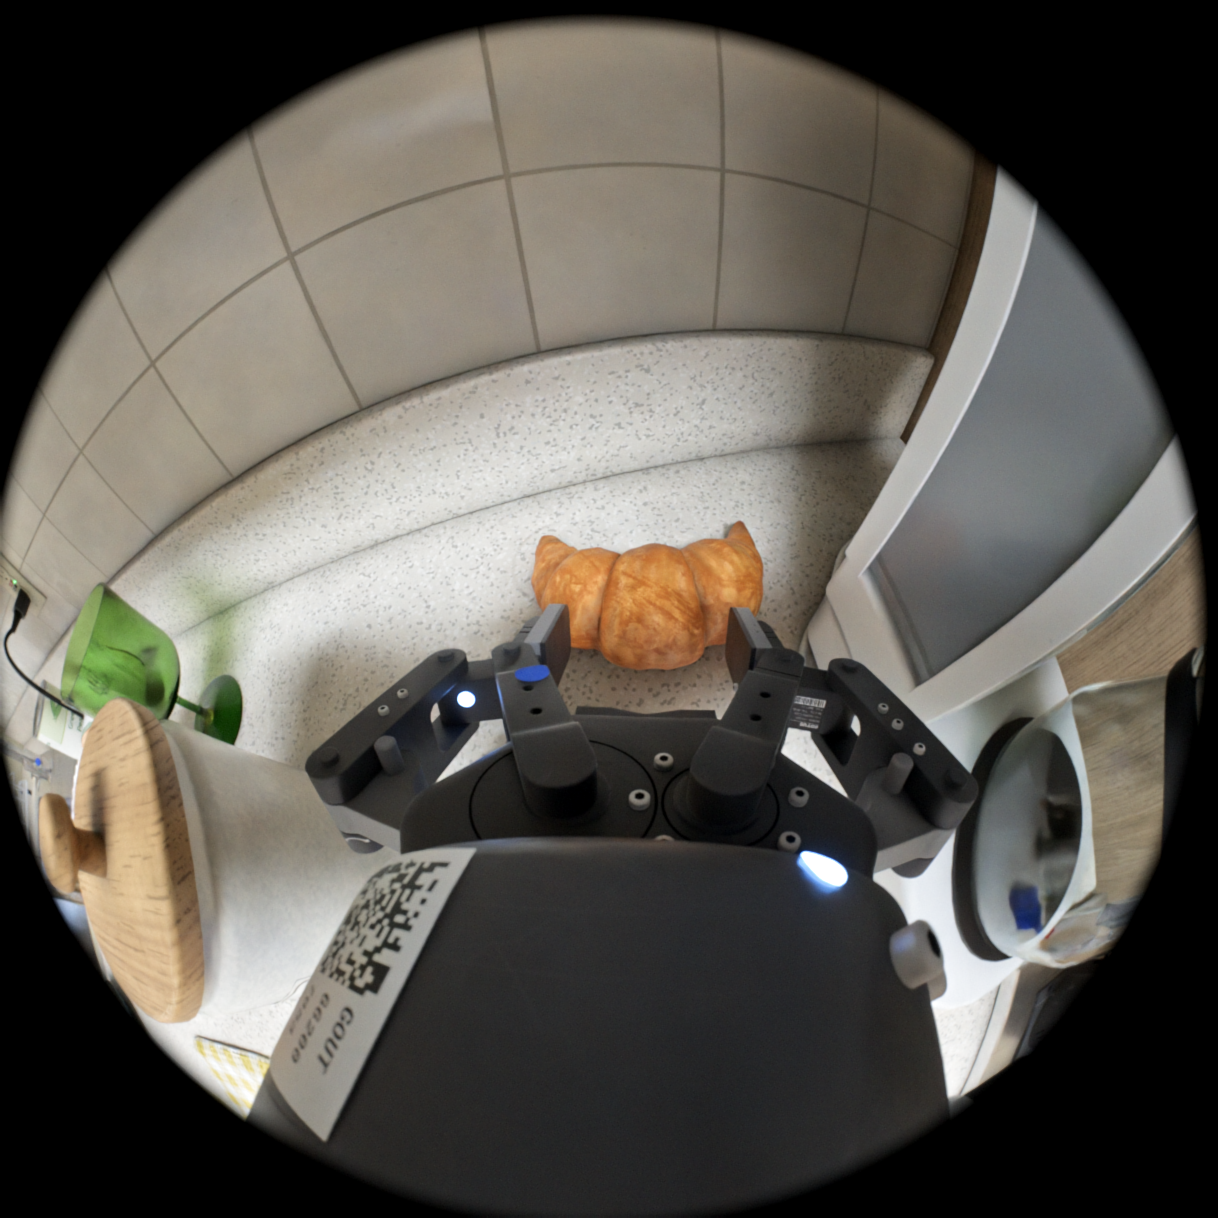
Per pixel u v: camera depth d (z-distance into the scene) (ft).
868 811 0.199
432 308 0.500
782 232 0.454
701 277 0.547
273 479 0.616
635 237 0.464
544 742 0.214
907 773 0.199
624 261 0.504
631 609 0.566
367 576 0.845
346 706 0.700
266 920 0.218
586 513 0.869
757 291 0.578
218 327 0.332
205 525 0.611
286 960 0.221
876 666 0.464
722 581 0.588
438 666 0.347
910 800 0.198
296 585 0.861
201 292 0.255
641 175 0.355
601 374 0.670
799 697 0.329
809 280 0.550
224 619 0.842
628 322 0.618
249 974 0.168
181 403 0.396
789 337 0.653
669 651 0.575
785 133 0.249
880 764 0.237
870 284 0.542
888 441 0.960
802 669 0.322
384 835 0.214
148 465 0.438
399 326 0.507
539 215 0.402
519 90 0.179
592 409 0.737
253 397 0.485
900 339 0.676
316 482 0.671
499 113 0.214
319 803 0.414
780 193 0.375
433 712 0.686
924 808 0.181
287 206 0.224
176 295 0.223
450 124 0.212
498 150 0.278
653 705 0.665
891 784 0.206
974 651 0.283
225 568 0.737
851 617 0.513
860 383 0.765
